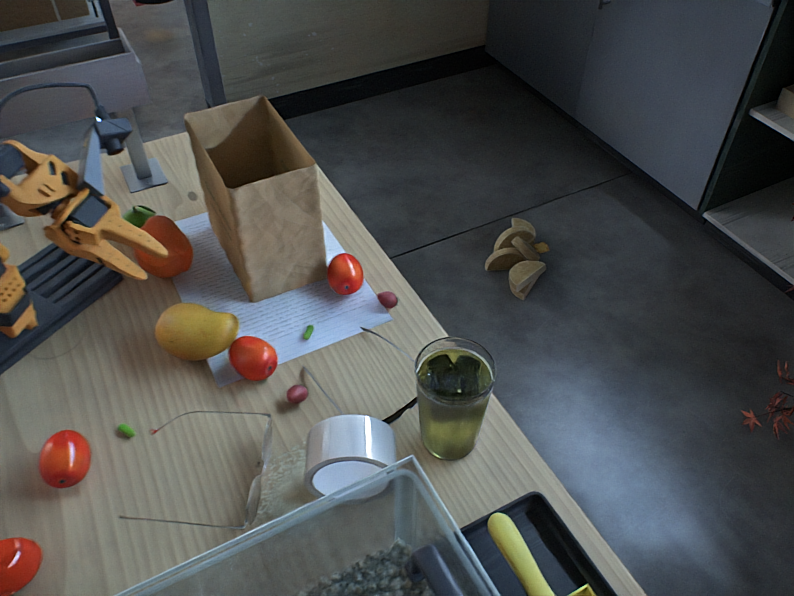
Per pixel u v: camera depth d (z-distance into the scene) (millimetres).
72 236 648
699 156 2189
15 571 641
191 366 862
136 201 1095
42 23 2962
